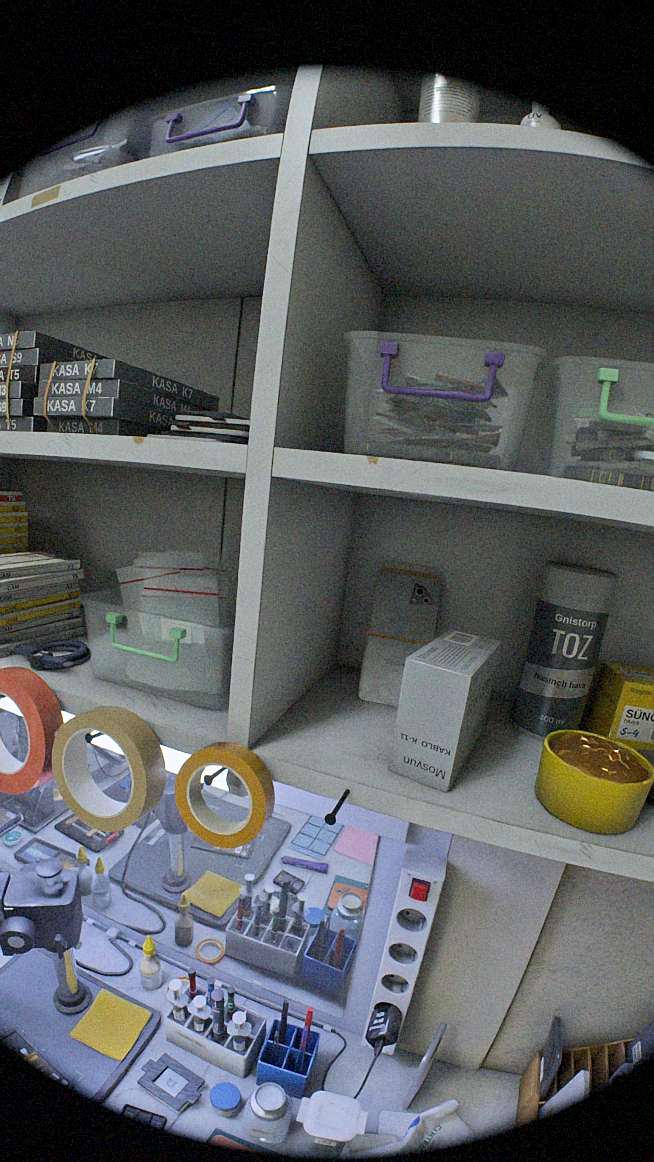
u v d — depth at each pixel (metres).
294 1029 0.639
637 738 0.423
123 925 0.805
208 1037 0.608
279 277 0.289
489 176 0.266
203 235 0.388
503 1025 0.621
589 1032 0.582
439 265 0.401
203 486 0.591
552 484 0.266
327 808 0.599
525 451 0.474
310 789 0.353
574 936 0.562
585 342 0.437
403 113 0.427
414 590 0.511
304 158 0.268
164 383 0.407
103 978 0.721
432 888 0.551
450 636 0.415
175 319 0.560
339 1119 0.495
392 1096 0.594
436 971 0.621
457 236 0.348
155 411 0.402
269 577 0.344
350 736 0.407
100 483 0.639
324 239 0.320
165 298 0.549
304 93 0.257
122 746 0.359
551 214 0.295
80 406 0.364
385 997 0.607
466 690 0.322
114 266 0.460
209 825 0.354
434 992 0.629
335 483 0.305
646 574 0.461
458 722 0.328
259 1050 0.643
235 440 0.361
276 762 0.358
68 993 0.635
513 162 0.247
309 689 0.494
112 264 0.455
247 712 0.358
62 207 0.335
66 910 0.580
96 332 0.597
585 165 0.232
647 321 0.415
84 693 0.419
